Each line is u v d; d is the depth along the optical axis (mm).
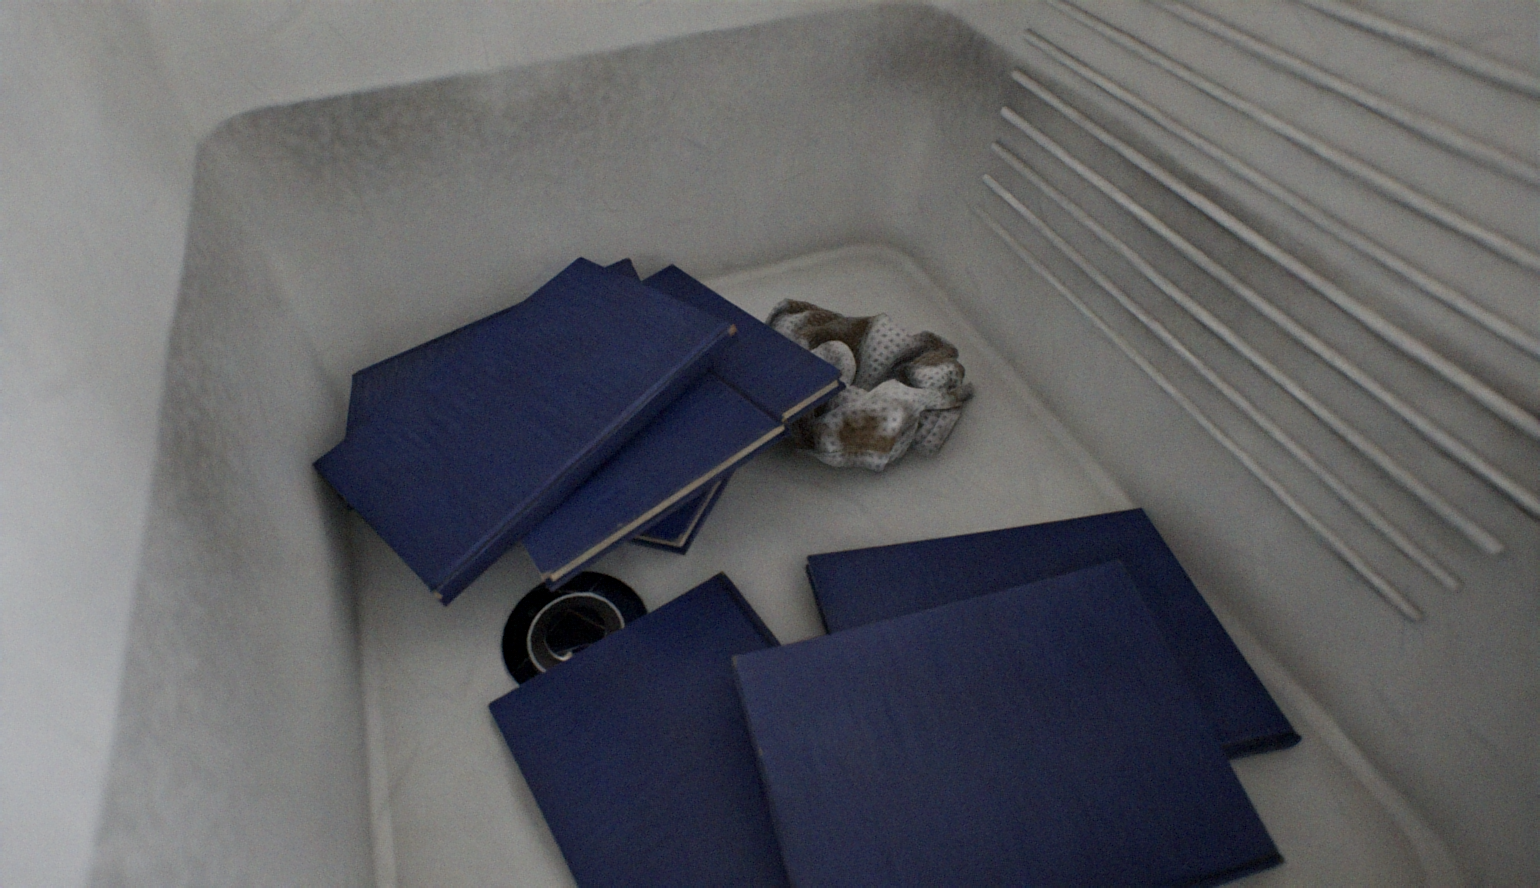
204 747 245
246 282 420
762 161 569
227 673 272
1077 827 325
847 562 419
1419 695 335
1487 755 316
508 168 511
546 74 483
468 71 468
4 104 252
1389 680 345
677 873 330
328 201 485
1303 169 333
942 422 474
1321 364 343
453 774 370
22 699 181
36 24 289
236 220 436
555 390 423
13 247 232
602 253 570
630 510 369
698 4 488
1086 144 438
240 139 442
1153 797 334
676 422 409
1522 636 297
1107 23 407
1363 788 358
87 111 305
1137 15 391
